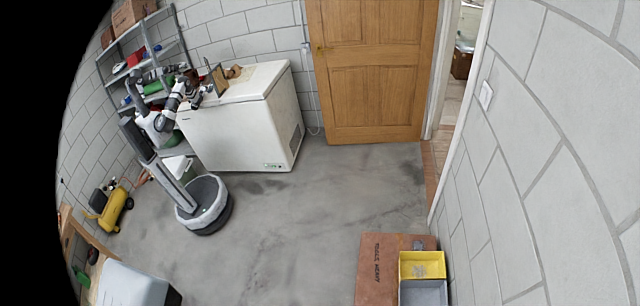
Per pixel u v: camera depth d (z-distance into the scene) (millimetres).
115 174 1719
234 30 1618
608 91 257
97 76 1123
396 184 2047
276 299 1428
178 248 1599
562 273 378
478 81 845
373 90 1895
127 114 1816
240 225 1775
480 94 815
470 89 899
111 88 1432
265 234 1735
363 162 2207
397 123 2197
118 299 596
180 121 1584
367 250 1361
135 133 928
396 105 2030
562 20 328
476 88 871
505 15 560
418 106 2042
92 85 1081
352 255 1649
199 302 1345
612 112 256
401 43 1590
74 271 760
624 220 237
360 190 2007
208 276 1482
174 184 1315
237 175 2114
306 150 2313
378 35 1524
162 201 1899
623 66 208
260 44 1762
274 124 1687
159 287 779
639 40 153
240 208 1879
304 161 2219
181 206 1463
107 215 1421
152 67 1716
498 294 644
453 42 1739
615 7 174
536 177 505
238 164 2020
